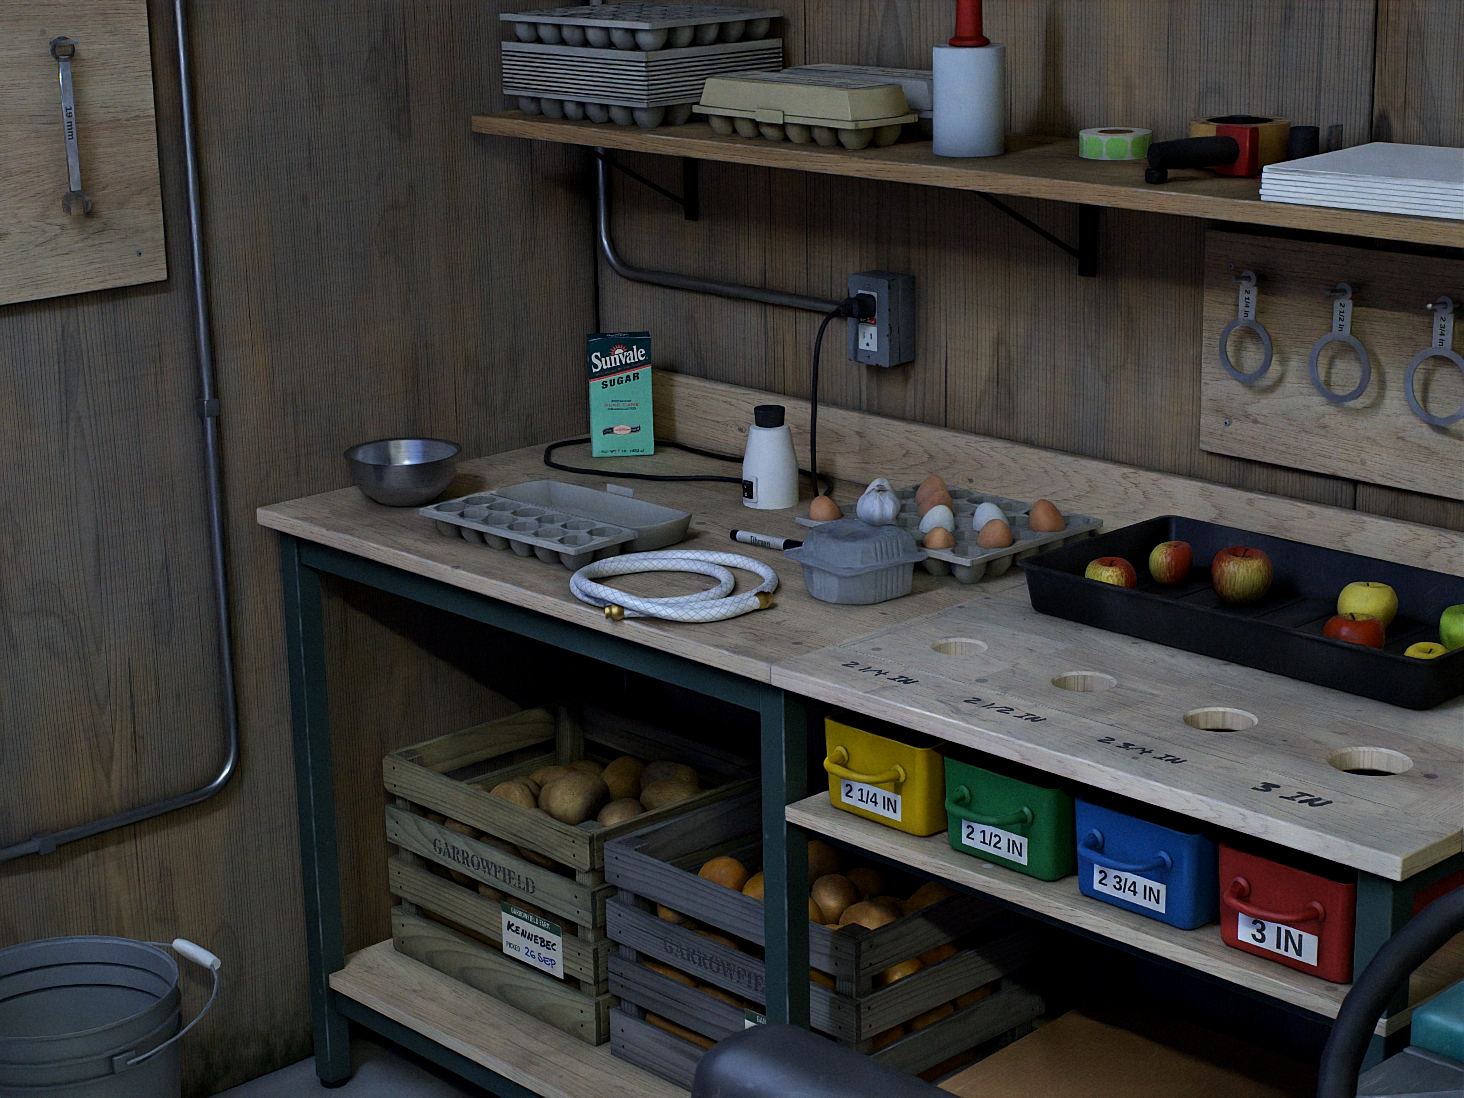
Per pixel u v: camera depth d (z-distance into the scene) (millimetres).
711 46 3513
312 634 3646
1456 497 2985
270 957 3834
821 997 3181
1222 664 2881
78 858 3580
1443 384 2968
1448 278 2937
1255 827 2463
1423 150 2845
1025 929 3345
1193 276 3212
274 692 3754
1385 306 3003
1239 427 3184
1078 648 2945
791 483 3553
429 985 3732
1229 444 3200
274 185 3601
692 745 3799
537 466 3807
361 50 3658
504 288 3908
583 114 3585
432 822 3725
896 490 3483
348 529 3493
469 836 3689
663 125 3515
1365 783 2527
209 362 3557
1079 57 3272
